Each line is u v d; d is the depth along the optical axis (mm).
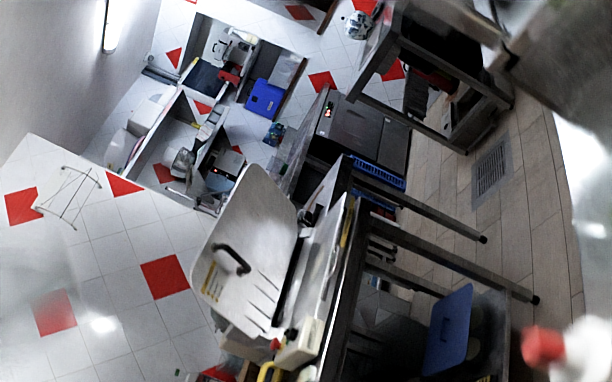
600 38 453
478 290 2055
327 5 4443
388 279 2618
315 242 1560
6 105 1943
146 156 3532
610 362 173
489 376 1345
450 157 3008
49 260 80
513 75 540
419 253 1520
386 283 3158
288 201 1614
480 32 527
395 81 3715
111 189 2367
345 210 1419
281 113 4305
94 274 2093
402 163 3716
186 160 3508
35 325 71
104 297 2055
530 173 2014
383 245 3195
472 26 525
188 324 2150
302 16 58
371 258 1840
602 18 432
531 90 546
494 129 2541
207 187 3644
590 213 428
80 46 2515
